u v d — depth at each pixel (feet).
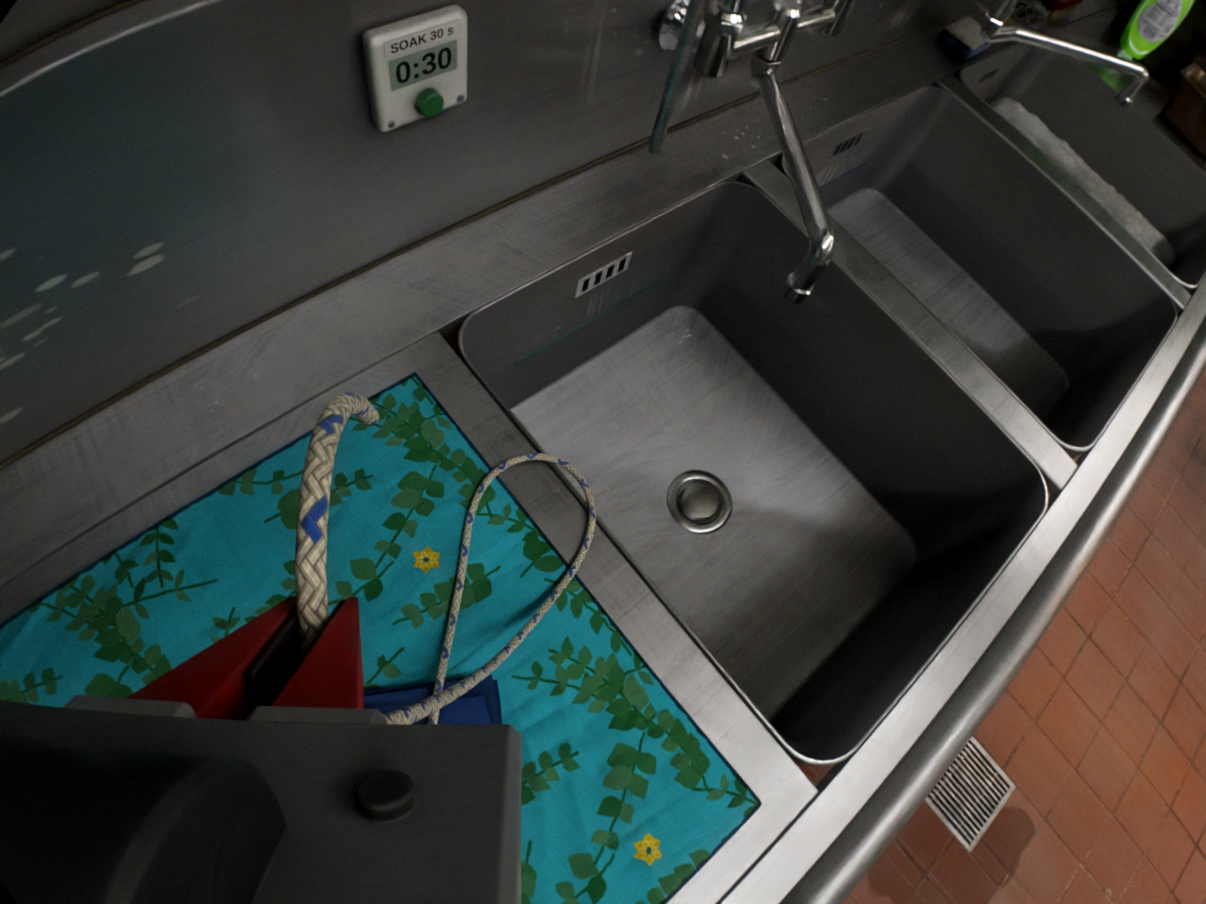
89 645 1.395
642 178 2.357
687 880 1.443
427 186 1.878
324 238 1.762
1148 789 4.683
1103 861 4.375
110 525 1.526
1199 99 3.325
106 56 1.009
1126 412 2.359
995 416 2.206
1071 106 3.848
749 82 2.603
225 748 0.227
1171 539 5.808
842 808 1.569
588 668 1.607
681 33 1.239
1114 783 4.658
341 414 0.523
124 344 1.544
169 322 1.599
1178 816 4.623
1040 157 2.995
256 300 1.762
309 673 0.359
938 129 3.224
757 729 1.628
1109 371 2.943
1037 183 2.983
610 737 1.548
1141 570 5.574
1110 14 4.245
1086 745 4.754
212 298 1.644
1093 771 4.671
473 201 2.072
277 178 1.500
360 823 0.199
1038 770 4.602
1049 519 2.067
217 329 1.740
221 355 1.761
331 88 1.407
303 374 1.785
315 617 0.434
